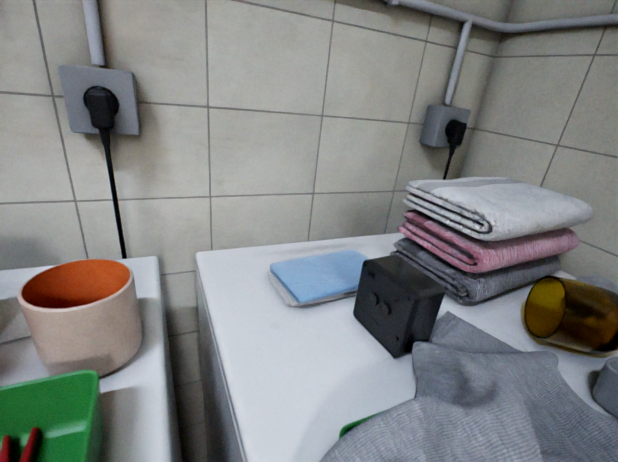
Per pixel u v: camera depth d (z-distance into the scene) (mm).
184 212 574
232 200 601
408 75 635
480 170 758
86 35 421
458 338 377
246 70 516
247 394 284
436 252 455
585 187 571
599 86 540
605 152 541
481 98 734
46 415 228
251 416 265
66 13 404
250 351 329
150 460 226
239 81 519
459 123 652
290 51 530
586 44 550
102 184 503
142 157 510
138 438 239
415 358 315
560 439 270
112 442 234
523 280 478
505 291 470
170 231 578
